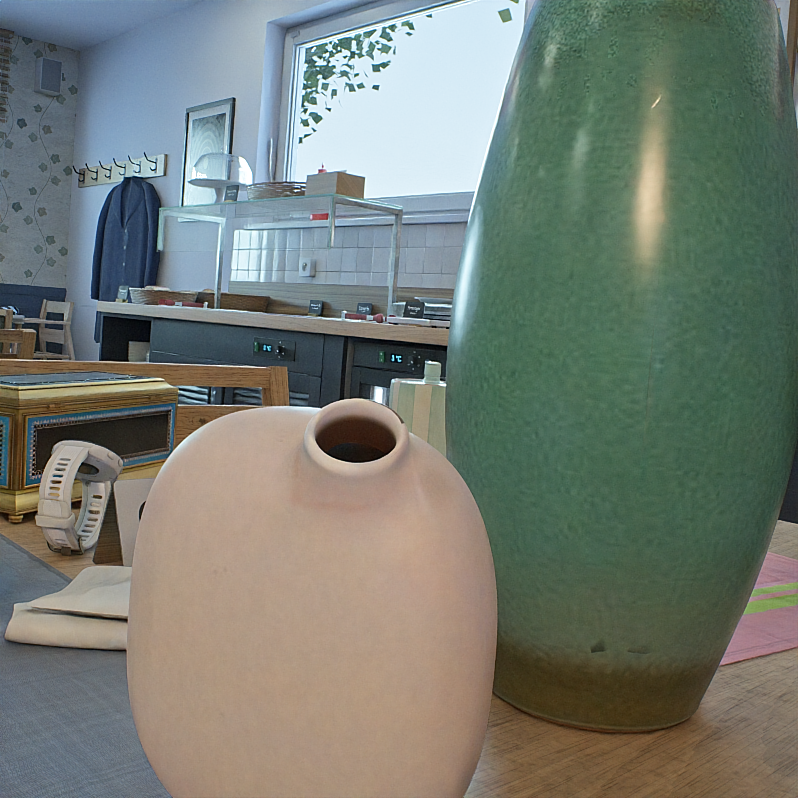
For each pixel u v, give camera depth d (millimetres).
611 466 335
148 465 790
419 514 237
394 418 243
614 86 339
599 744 362
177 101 5038
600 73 342
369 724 235
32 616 410
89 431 710
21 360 1090
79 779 301
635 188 331
